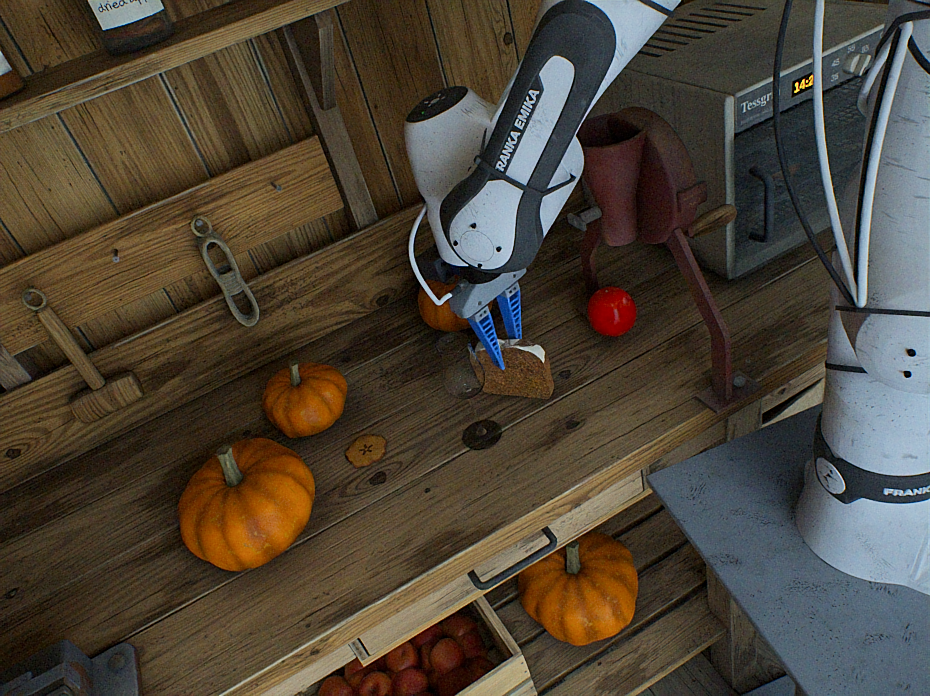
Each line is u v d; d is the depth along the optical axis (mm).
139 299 1122
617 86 1054
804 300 976
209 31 782
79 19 917
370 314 1232
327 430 1020
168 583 870
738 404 892
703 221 898
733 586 726
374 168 1188
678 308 1032
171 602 845
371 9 1066
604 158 754
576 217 814
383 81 1126
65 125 972
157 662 784
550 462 865
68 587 907
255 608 808
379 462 940
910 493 622
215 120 1045
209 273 1151
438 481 888
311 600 797
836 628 669
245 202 1045
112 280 1016
